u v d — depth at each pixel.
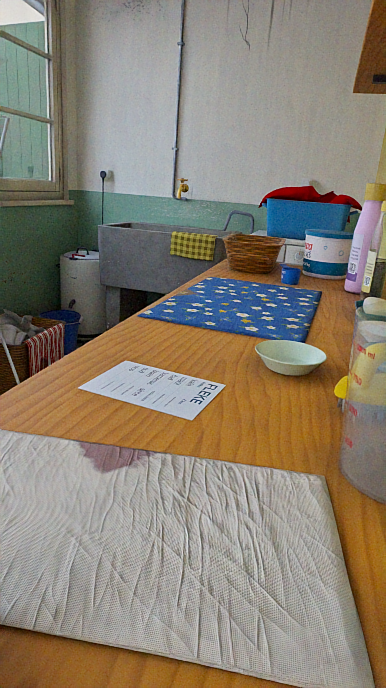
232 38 2.709
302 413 0.513
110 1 2.836
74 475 0.370
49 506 0.334
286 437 0.460
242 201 2.965
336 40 2.567
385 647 0.252
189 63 2.813
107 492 0.353
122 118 3.024
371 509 0.363
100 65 2.965
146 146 3.034
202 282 1.161
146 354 0.654
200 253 2.570
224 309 0.912
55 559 0.288
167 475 0.380
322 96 2.666
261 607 0.265
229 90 2.795
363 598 0.281
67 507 0.334
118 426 0.457
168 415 0.486
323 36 2.579
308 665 0.235
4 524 0.314
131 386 0.547
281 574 0.289
